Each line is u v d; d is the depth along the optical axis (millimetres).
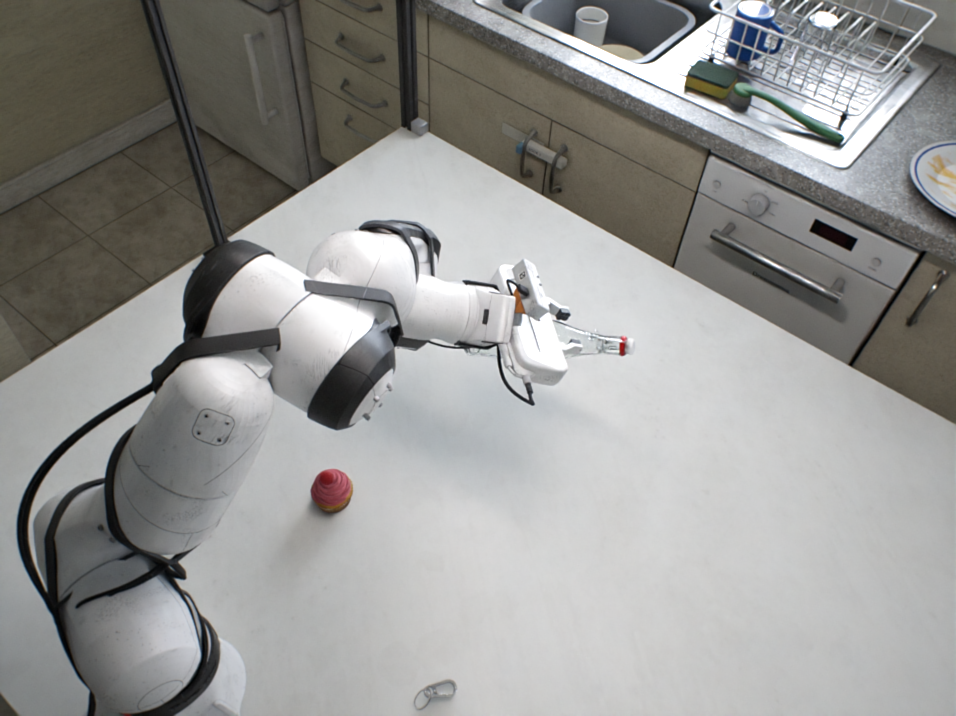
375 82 2307
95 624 761
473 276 1595
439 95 2160
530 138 2000
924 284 1569
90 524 763
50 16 2526
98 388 1398
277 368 741
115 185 2839
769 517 1283
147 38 2819
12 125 2613
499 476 1313
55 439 1332
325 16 2278
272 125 2633
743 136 1623
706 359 1481
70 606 780
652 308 1556
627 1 2064
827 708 1105
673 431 1379
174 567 777
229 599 1172
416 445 1345
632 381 1444
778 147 1603
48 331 2418
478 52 1973
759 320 1545
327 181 1762
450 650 1136
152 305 1521
